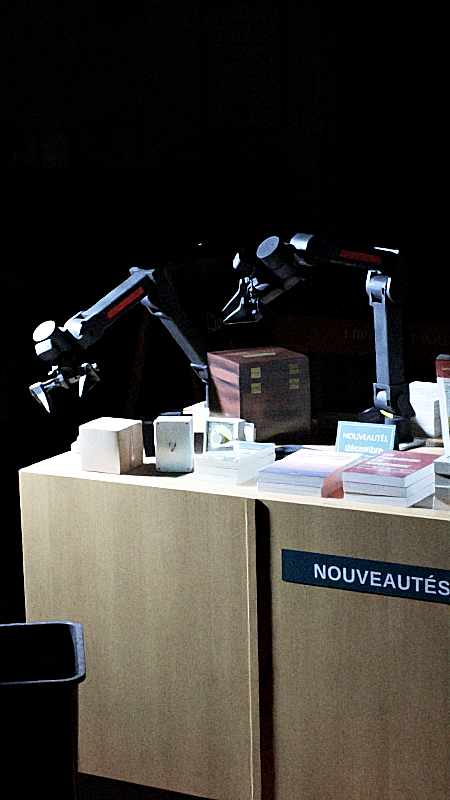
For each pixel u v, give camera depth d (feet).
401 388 14.825
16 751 12.986
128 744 14.514
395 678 13.289
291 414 15.250
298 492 13.572
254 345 22.565
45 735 12.978
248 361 15.078
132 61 30.092
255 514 13.557
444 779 13.261
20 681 14.112
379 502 13.286
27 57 31.030
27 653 14.080
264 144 29.284
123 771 14.587
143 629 14.235
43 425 28.005
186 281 21.416
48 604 14.616
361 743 13.525
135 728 14.452
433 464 13.557
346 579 13.319
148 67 29.991
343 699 13.524
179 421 14.237
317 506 13.316
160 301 15.678
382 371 14.817
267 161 29.317
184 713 14.208
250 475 14.064
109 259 29.101
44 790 13.074
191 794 14.324
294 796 13.885
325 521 13.309
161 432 14.271
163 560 14.027
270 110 29.087
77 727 13.062
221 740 14.096
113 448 14.250
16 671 14.096
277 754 13.884
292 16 28.638
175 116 29.933
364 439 14.646
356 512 13.178
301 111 28.876
